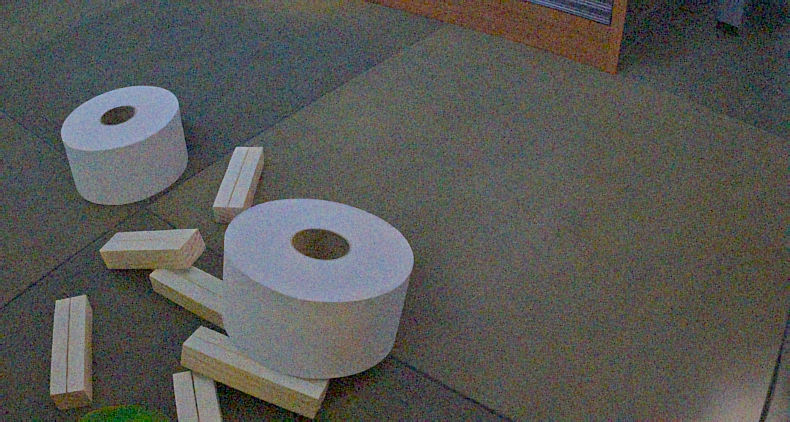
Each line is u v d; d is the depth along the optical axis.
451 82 0.843
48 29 1.067
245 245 0.447
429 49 0.927
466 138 0.734
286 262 0.438
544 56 0.919
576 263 0.572
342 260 0.453
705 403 0.444
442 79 0.850
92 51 0.961
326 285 0.423
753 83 0.894
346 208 0.521
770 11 1.214
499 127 0.755
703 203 0.644
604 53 0.873
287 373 0.437
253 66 0.885
